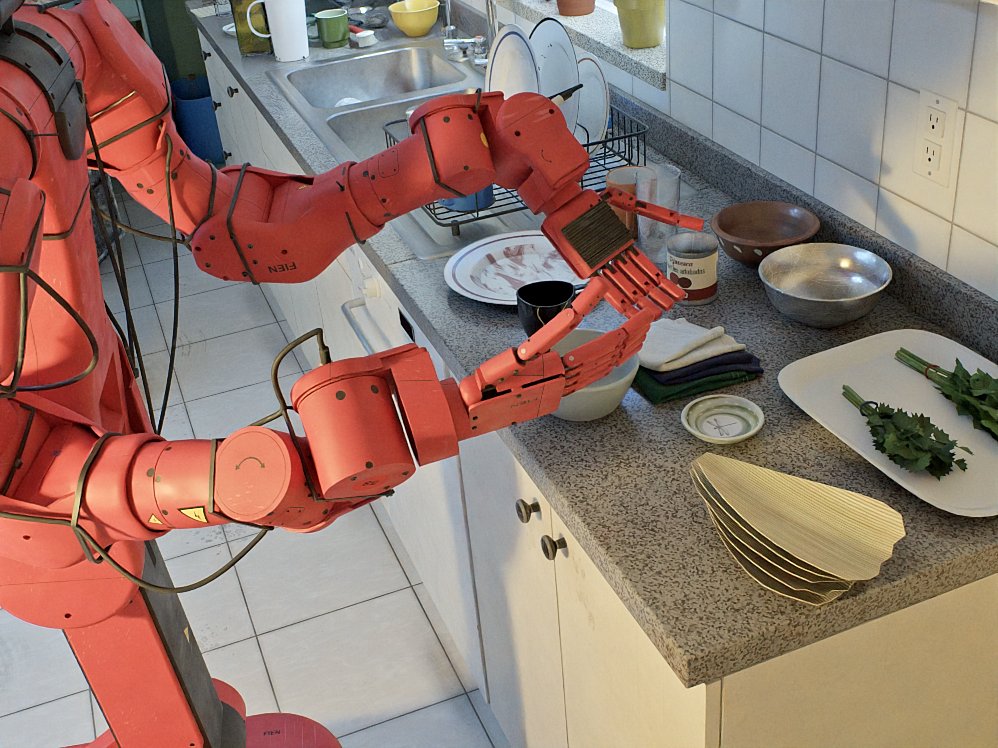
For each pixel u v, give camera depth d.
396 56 2.946
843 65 1.612
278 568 2.645
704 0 1.913
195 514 0.949
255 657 2.404
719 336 1.535
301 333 3.225
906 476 1.264
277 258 1.353
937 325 1.543
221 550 2.719
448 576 2.116
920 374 1.437
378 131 2.584
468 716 2.218
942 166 1.473
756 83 1.832
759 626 1.093
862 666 1.172
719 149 1.969
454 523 1.947
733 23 1.848
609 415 1.424
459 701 2.253
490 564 1.799
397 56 2.947
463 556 1.948
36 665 2.436
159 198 1.316
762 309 1.621
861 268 1.602
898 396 1.399
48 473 1.003
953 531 1.185
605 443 1.373
